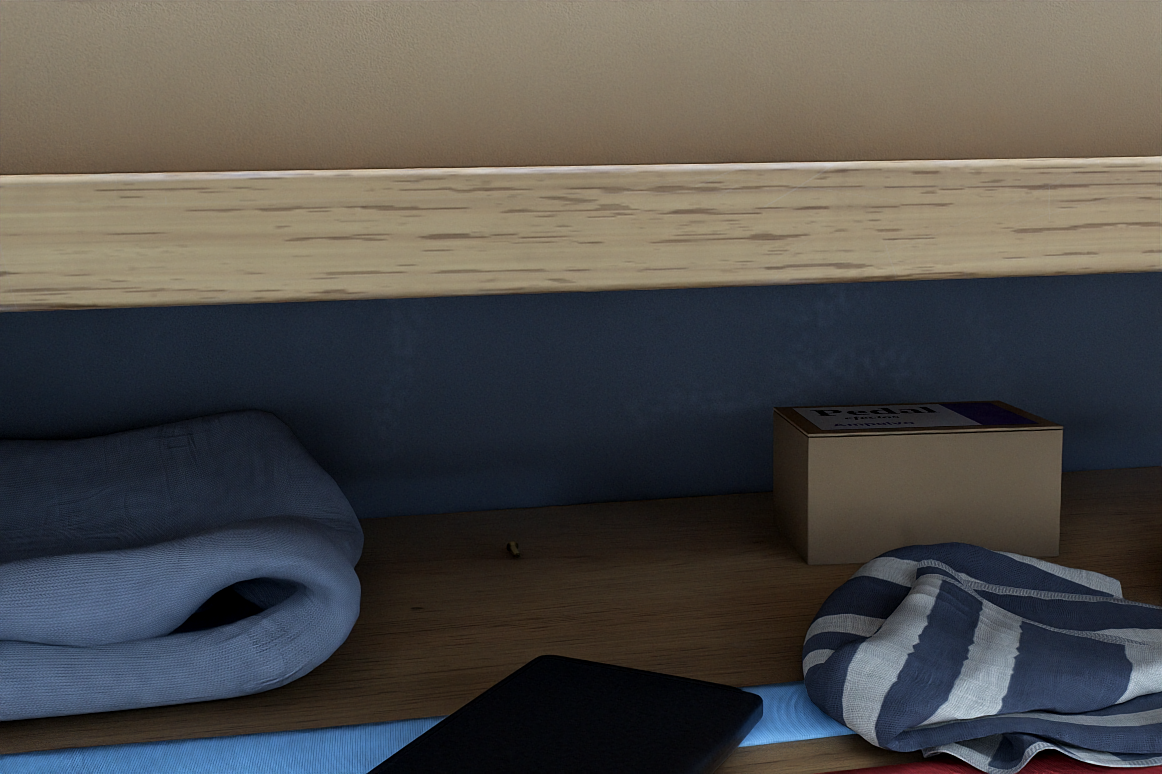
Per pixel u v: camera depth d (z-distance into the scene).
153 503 0.695
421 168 0.301
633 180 0.309
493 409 0.827
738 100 0.328
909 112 0.338
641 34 0.321
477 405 0.825
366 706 0.501
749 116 0.329
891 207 0.323
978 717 0.442
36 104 0.294
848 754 0.449
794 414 0.731
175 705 0.507
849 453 0.673
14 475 0.707
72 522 0.690
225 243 0.293
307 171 0.295
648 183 0.310
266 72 0.304
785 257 0.319
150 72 0.298
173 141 0.301
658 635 0.576
